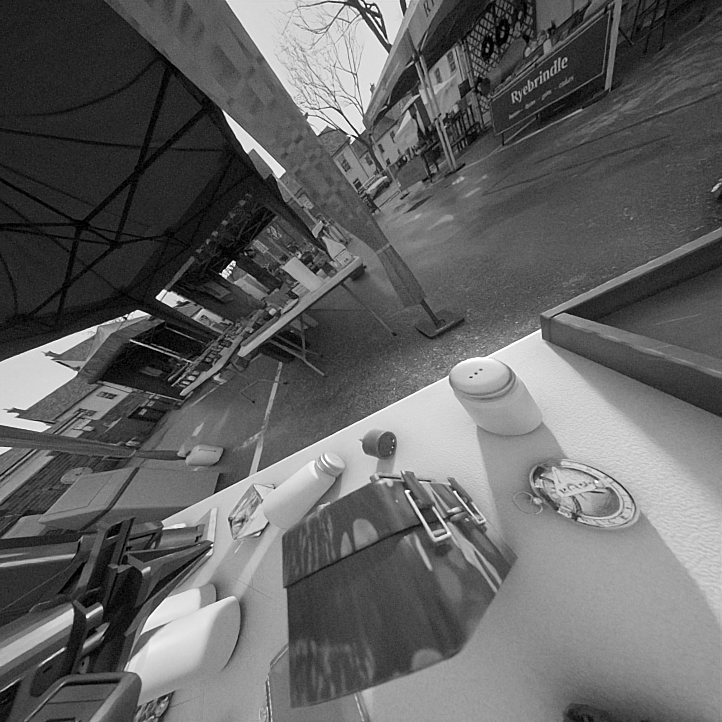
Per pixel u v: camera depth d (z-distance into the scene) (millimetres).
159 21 477
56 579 216
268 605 209
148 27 476
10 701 105
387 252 970
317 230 1028
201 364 1782
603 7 1971
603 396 162
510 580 131
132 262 2708
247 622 211
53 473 5074
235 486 385
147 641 175
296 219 2838
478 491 169
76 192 1768
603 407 158
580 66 2298
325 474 239
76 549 239
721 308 150
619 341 141
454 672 121
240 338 2213
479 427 201
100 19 917
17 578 203
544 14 3726
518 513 148
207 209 2580
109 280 2756
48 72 1015
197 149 2067
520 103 2905
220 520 346
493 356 242
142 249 2629
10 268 1704
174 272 3040
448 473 191
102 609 135
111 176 1817
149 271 2964
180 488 1579
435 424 230
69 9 851
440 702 118
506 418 145
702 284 166
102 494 1301
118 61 1087
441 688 121
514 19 3904
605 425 151
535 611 119
